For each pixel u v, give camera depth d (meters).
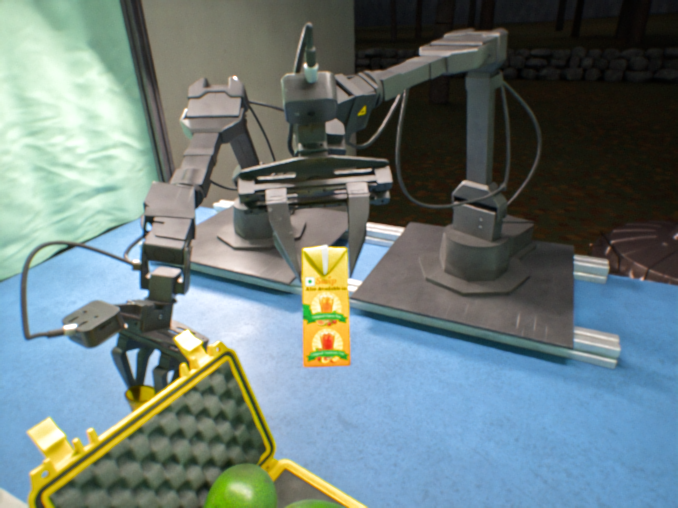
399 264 0.946
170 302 0.564
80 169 1.168
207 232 1.122
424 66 0.598
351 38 2.662
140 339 0.565
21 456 0.598
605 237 1.387
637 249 1.295
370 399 0.671
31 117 1.044
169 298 0.561
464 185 0.838
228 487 0.403
